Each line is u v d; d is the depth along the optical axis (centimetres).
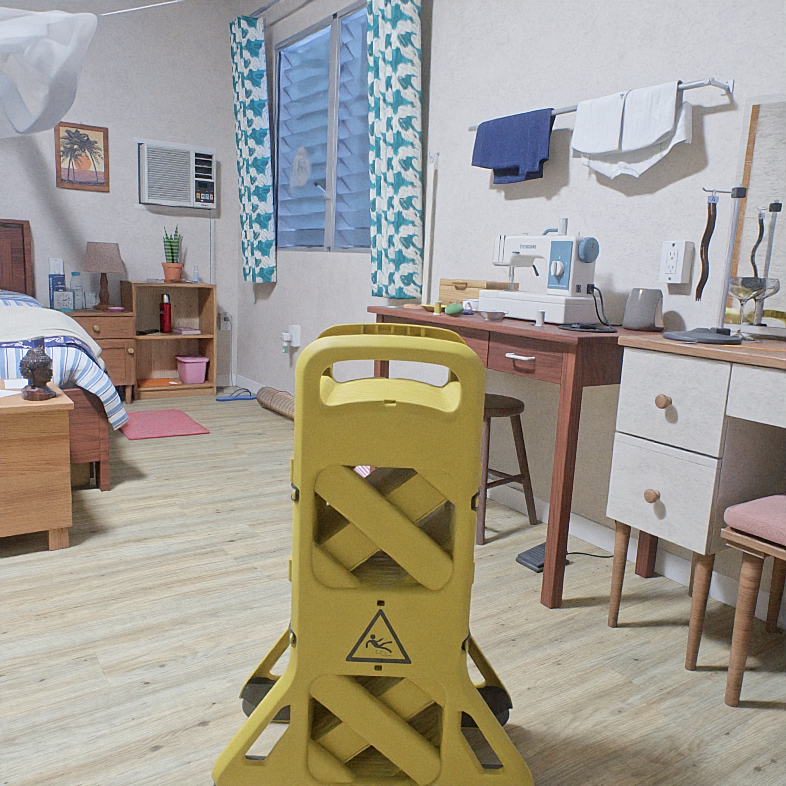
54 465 209.2
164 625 174.1
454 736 114.5
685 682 160.6
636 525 171.2
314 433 105.2
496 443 278.4
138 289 452.7
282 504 264.0
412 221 302.5
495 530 248.4
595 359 184.8
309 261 399.9
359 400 106.8
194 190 451.2
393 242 306.5
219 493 272.7
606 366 187.8
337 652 111.7
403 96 289.9
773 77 181.5
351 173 378.7
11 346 250.0
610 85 223.2
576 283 206.7
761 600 191.9
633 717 147.0
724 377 150.0
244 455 326.6
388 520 108.8
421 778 117.1
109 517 242.6
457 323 213.6
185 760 128.0
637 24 213.7
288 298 425.4
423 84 302.7
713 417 152.7
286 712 139.3
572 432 183.9
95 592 189.1
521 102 255.6
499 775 115.9
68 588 190.5
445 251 297.4
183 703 144.2
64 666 154.9
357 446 105.5
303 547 108.5
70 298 403.2
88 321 400.1
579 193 236.2
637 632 182.1
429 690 114.1
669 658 170.4
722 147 193.9
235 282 489.7
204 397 454.9
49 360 208.2
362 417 104.7
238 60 410.5
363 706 114.6
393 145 293.4
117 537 226.0
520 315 217.8
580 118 220.8
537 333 186.3
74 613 177.6
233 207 479.4
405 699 117.3
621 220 223.0
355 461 106.0
